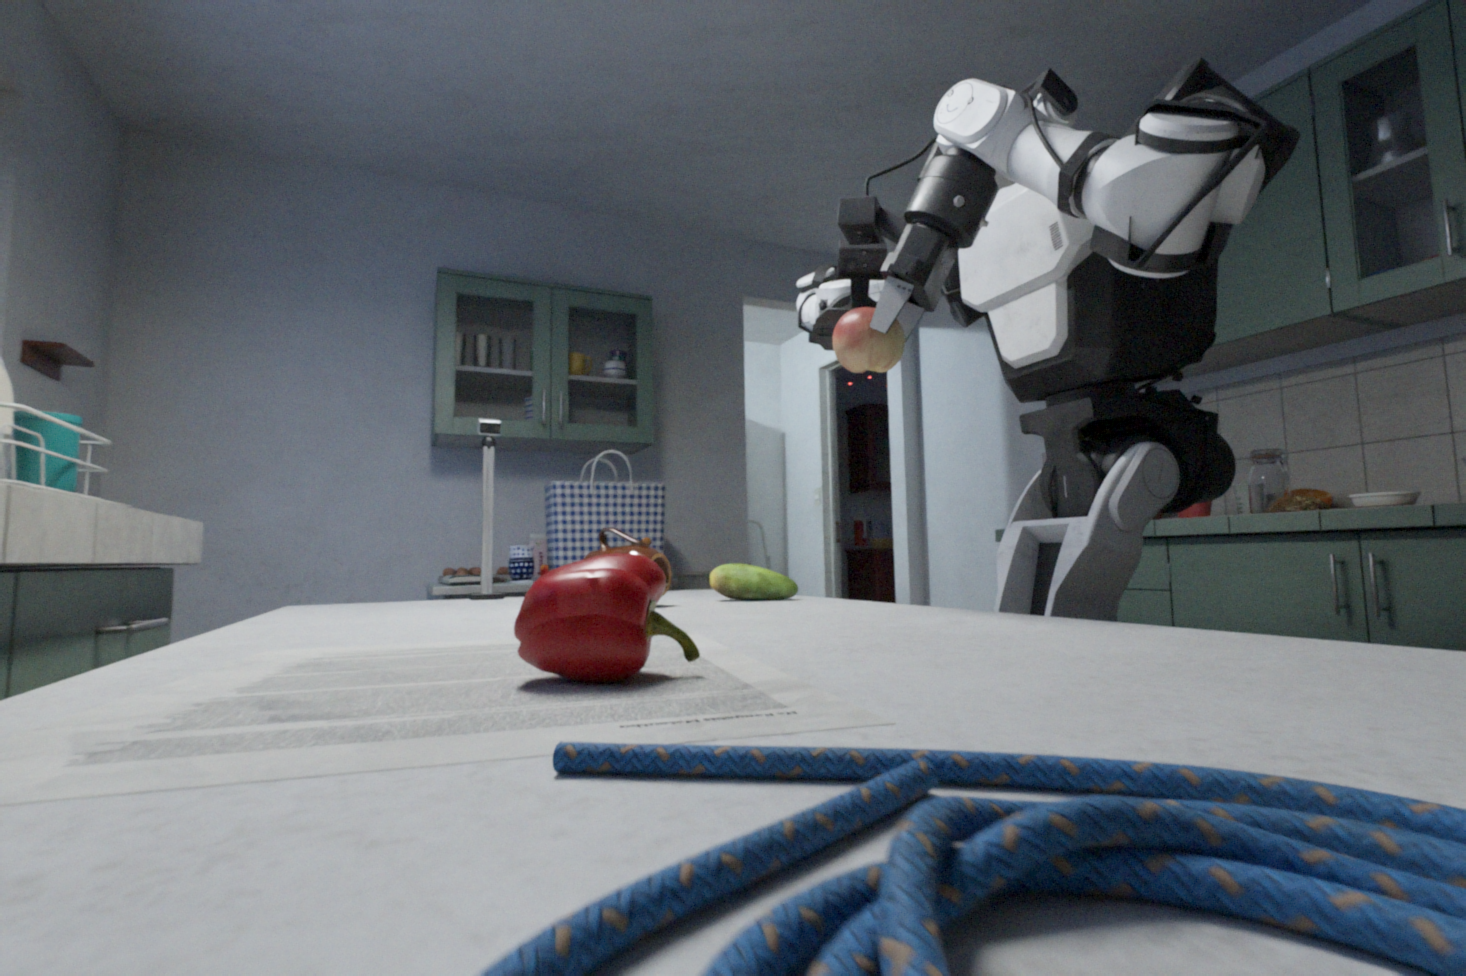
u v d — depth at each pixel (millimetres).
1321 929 136
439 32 2157
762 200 3216
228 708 383
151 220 2605
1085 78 2427
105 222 2460
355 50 2225
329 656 592
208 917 156
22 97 1914
